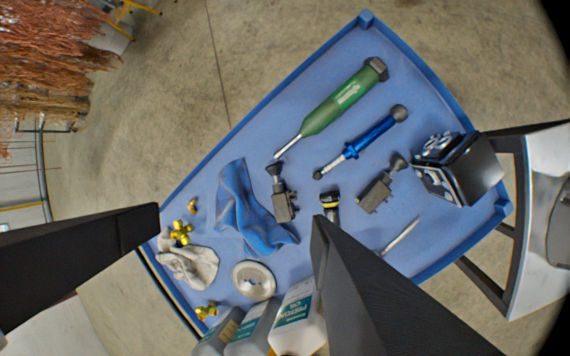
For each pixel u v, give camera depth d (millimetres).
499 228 440
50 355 2653
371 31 300
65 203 3263
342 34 317
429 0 695
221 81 1405
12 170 3203
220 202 485
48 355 2606
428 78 262
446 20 677
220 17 1349
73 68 766
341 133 358
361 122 339
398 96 300
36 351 2384
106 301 2967
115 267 2466
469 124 223
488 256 695
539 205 141
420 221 302
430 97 271
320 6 1030
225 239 496
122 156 2027
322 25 1051
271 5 1168
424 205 297
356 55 323
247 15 1254
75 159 2740
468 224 252
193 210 511
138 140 1871
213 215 503
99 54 1114
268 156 426
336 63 343
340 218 374
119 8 1434
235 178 435
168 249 572
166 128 1681
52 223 53
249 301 487
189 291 582
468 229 252
